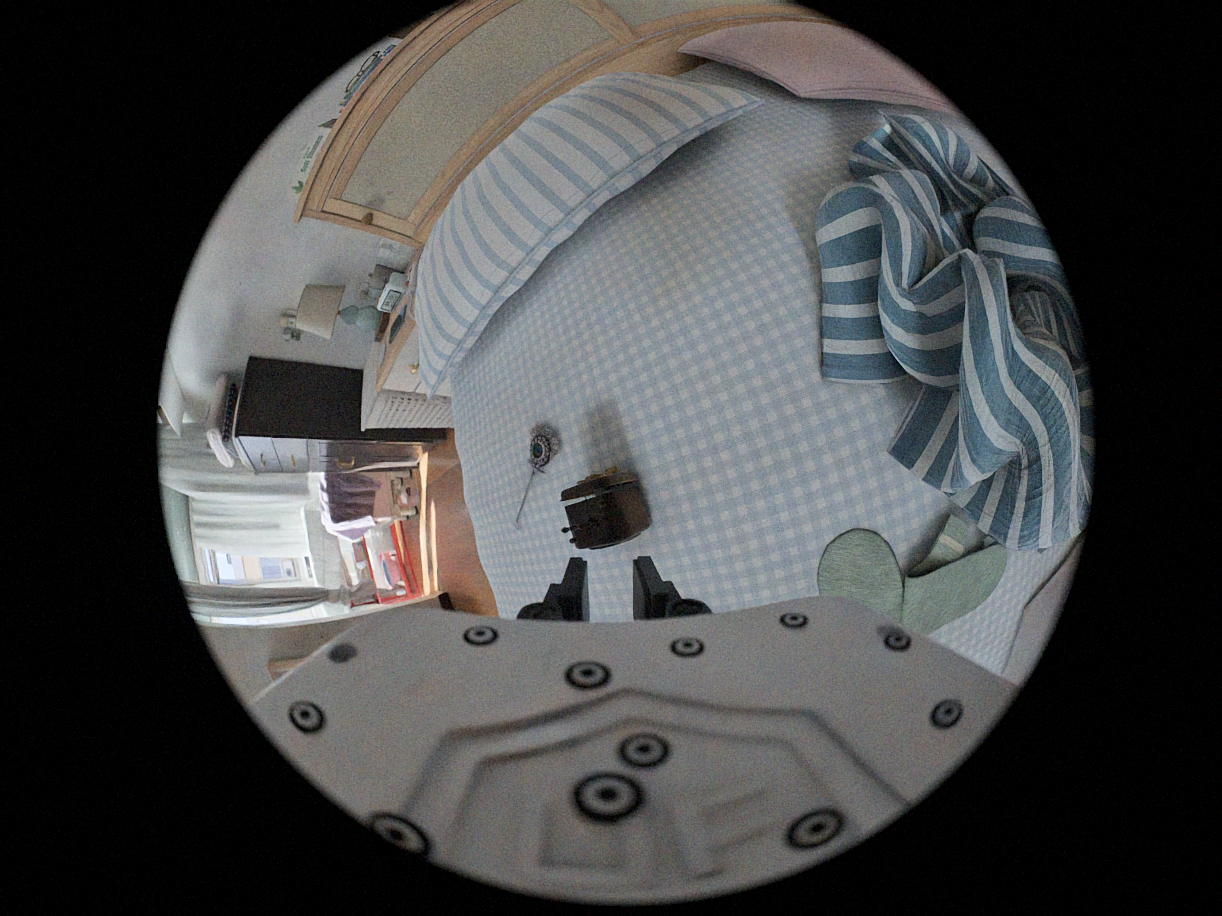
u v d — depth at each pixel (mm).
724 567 235
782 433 216
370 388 870
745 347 233
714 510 242
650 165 238
